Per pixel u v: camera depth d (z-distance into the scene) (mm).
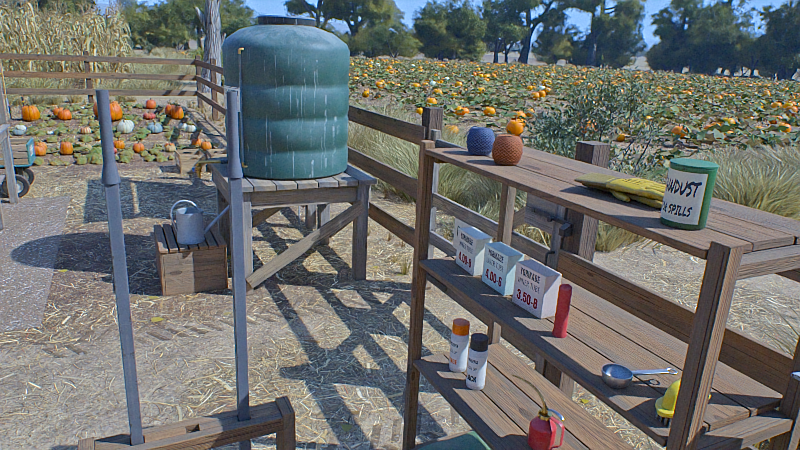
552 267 2911
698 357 1062
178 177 7417
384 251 5097
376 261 4851
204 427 1727
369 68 40083
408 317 3870
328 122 4043
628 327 1622
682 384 1098
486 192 6270
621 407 1249
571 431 1807
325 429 2704
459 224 3684
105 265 4483
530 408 1915
